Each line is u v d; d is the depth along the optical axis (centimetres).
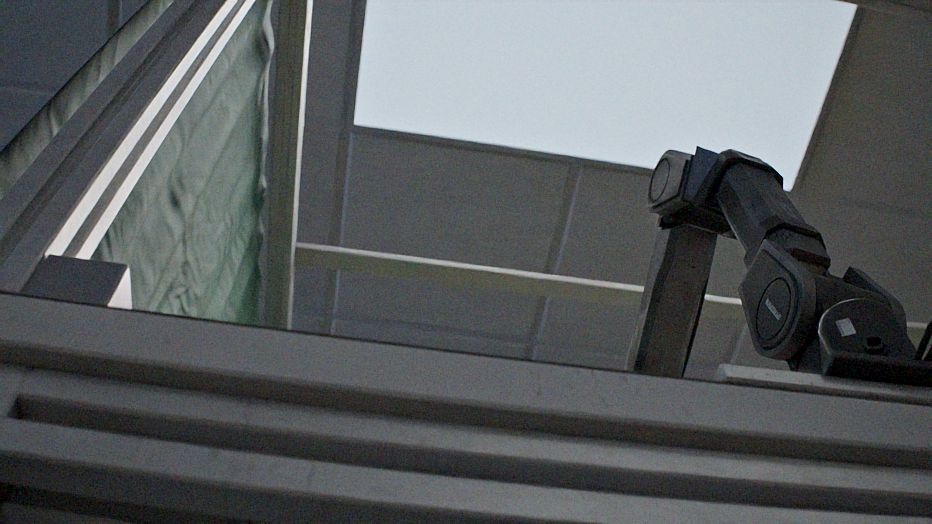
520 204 242.4
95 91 54.7
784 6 209.2
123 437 33.2
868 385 43.1
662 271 82.8
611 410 37.1
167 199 85.2
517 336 267.0
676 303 83.0
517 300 259.7
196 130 94.1
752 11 210.2
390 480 33.6
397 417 36.4
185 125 85.3
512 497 33.8
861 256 249.9
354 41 218.8
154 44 62.1
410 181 239.0
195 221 97.4
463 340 267.8
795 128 226.7
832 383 42.8
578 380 38.4
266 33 126.6
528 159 235.1
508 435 36.5
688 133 228.2
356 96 224.1
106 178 48.0
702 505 34.7
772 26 212.0
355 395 36.2
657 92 222.3
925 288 255.7
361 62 219.1
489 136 229.7
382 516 32.9
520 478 36.0
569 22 212.9
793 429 37.7
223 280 118.7
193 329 37.5
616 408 37.3
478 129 228.6
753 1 208.8
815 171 235.4
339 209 244.8
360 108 225.8
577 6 210.7
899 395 42.8
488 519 33.0
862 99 223.7
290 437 35.0
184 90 62.5
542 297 259.8
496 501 33.5
